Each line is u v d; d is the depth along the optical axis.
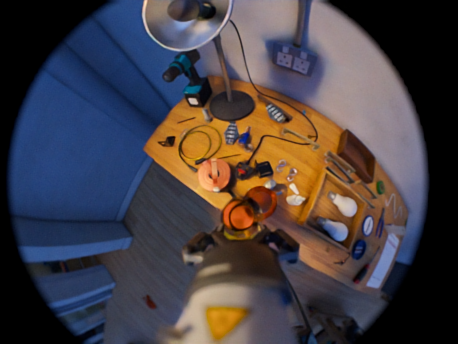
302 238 0.297
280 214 0.330
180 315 1.049
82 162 0.715
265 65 0.323
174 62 0.253
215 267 0.061
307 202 0.309
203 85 0.398
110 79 0.546
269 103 0.375
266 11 0.097
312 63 0.179
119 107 0.614
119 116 0.667
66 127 0.425
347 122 0.276
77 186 0.735
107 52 0.336
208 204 1.307
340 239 0.216
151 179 1.552
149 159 1.534
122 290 1.323
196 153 0.433
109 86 0.459
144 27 0.226
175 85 0.785
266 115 0.403
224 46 0.310
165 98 1.116
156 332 0.985
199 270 0.069
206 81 0.401
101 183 1.023
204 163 0.380
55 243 0.358
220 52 0.214
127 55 0.493
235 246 0.082
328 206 0.289
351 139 0.279
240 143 0.393
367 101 0.138
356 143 0.267
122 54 0.455
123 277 1.370
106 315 1.264
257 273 0.051
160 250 1.321
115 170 1.140
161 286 1.211
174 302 1.120
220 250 0.083
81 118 0.523
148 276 1.280
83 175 0.772
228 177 0.357
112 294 1.357
